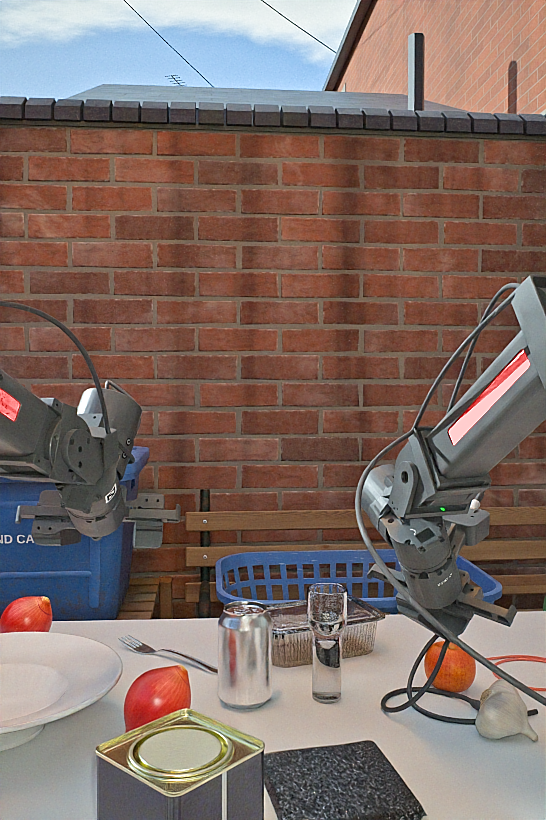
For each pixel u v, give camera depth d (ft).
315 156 6.544
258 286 6.539
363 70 28.587
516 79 14.404
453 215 6.667
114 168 6.402
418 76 15.427
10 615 3.405
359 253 6.606
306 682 3.102
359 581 6.006
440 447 2.209
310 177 6.546
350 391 6.648
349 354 6.643
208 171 6.464
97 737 2.619
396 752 2.515
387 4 24.714
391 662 3.322
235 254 6.517
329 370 6.621
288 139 6.517
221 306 6.524
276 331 6.575
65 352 6.427
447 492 2.224
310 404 6.619
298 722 2.738
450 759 2.467
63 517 2.579
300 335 6.593
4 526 5.095
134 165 6.409
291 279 6.562
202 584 5.971
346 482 6.676
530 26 13.755
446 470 2.188
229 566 5.804
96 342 6.439
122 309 6.446
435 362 6.710
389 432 6.700
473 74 16.742
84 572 5.177
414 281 6.664
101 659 2.869
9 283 6.360
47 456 2.000
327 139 6.547
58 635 3.086
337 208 6.574
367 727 2.697
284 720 2.754
